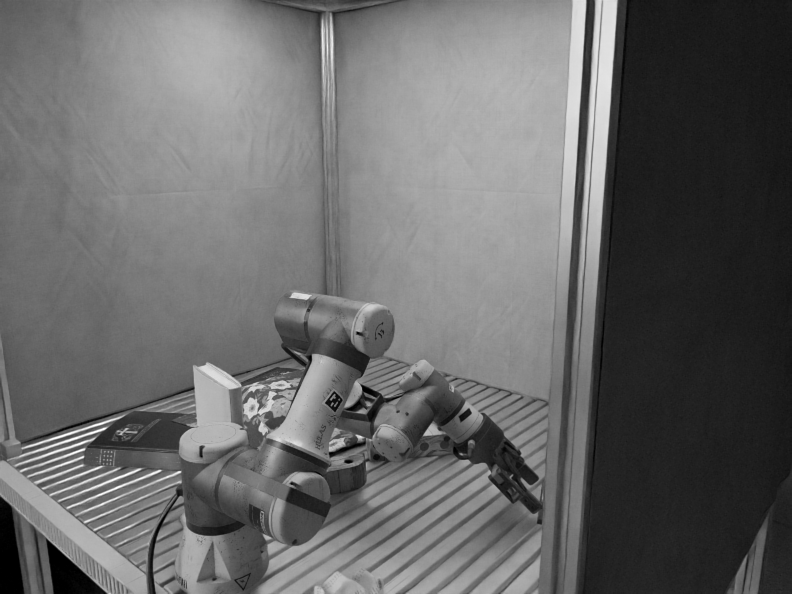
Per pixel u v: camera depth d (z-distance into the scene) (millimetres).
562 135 1383
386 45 1647
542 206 1438
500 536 999
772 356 875
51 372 1338
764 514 1071
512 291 1532
